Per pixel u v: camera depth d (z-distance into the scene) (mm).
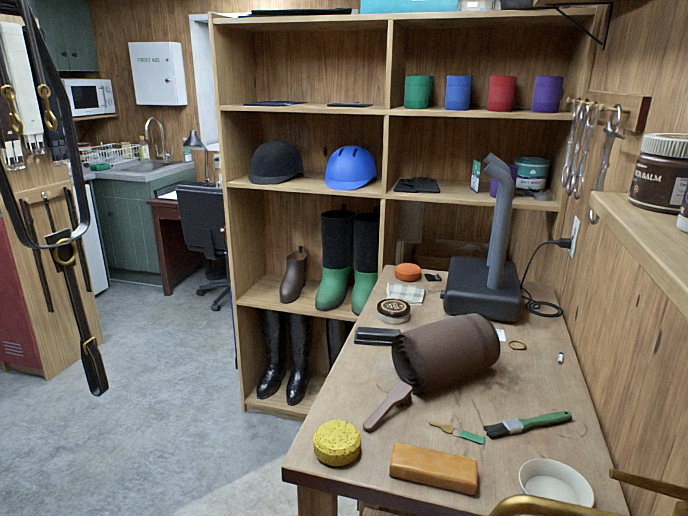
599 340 1049
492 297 1316
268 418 2260
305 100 2005
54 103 2308
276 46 1960
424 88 1606
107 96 3701
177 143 3771
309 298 2107
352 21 1566
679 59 785
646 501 728
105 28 3597
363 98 1935
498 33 1719
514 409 989
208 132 3716
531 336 1271
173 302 3415
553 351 1202
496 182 1648
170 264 3515
